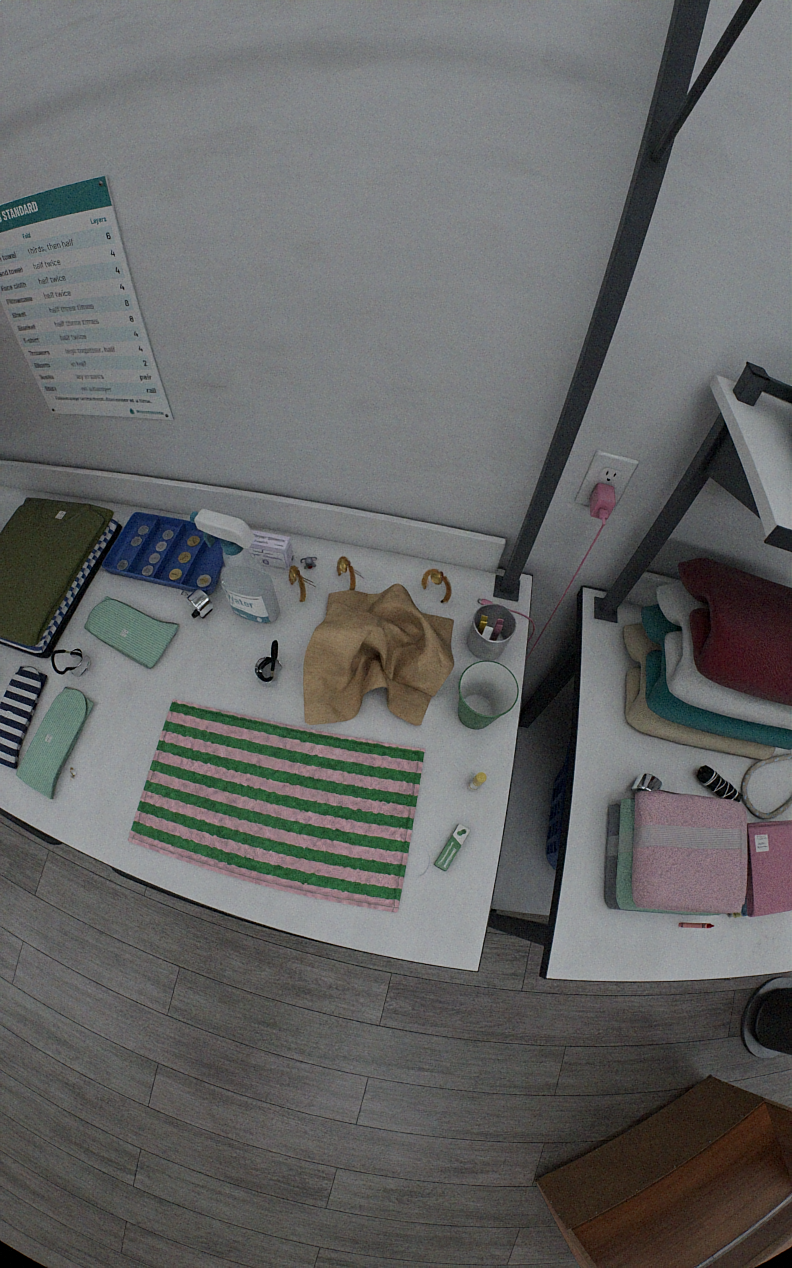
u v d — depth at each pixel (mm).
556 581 953
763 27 167
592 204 391
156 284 561
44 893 1220
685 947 577
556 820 1139
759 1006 1068
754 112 245
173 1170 767
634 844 584
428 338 586
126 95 323
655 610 780
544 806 1282
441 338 582
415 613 801
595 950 584
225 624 847
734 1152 602
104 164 400
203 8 242
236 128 371
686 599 688
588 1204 605
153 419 794
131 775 692
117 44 264
